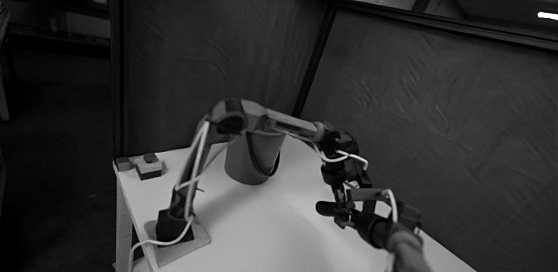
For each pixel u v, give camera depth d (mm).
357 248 846
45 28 4000
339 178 680
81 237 1448
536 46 739
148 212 729
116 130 802
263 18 1021
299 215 909
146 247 634
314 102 1421
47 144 2037
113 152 859
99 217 1589
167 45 818
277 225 833
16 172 1720
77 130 2303
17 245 1325
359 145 1231
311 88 1424
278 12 1058
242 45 1021
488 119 861
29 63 3243
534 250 813
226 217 799
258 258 699
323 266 740
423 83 997
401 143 1083
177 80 904
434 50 958
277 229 817
